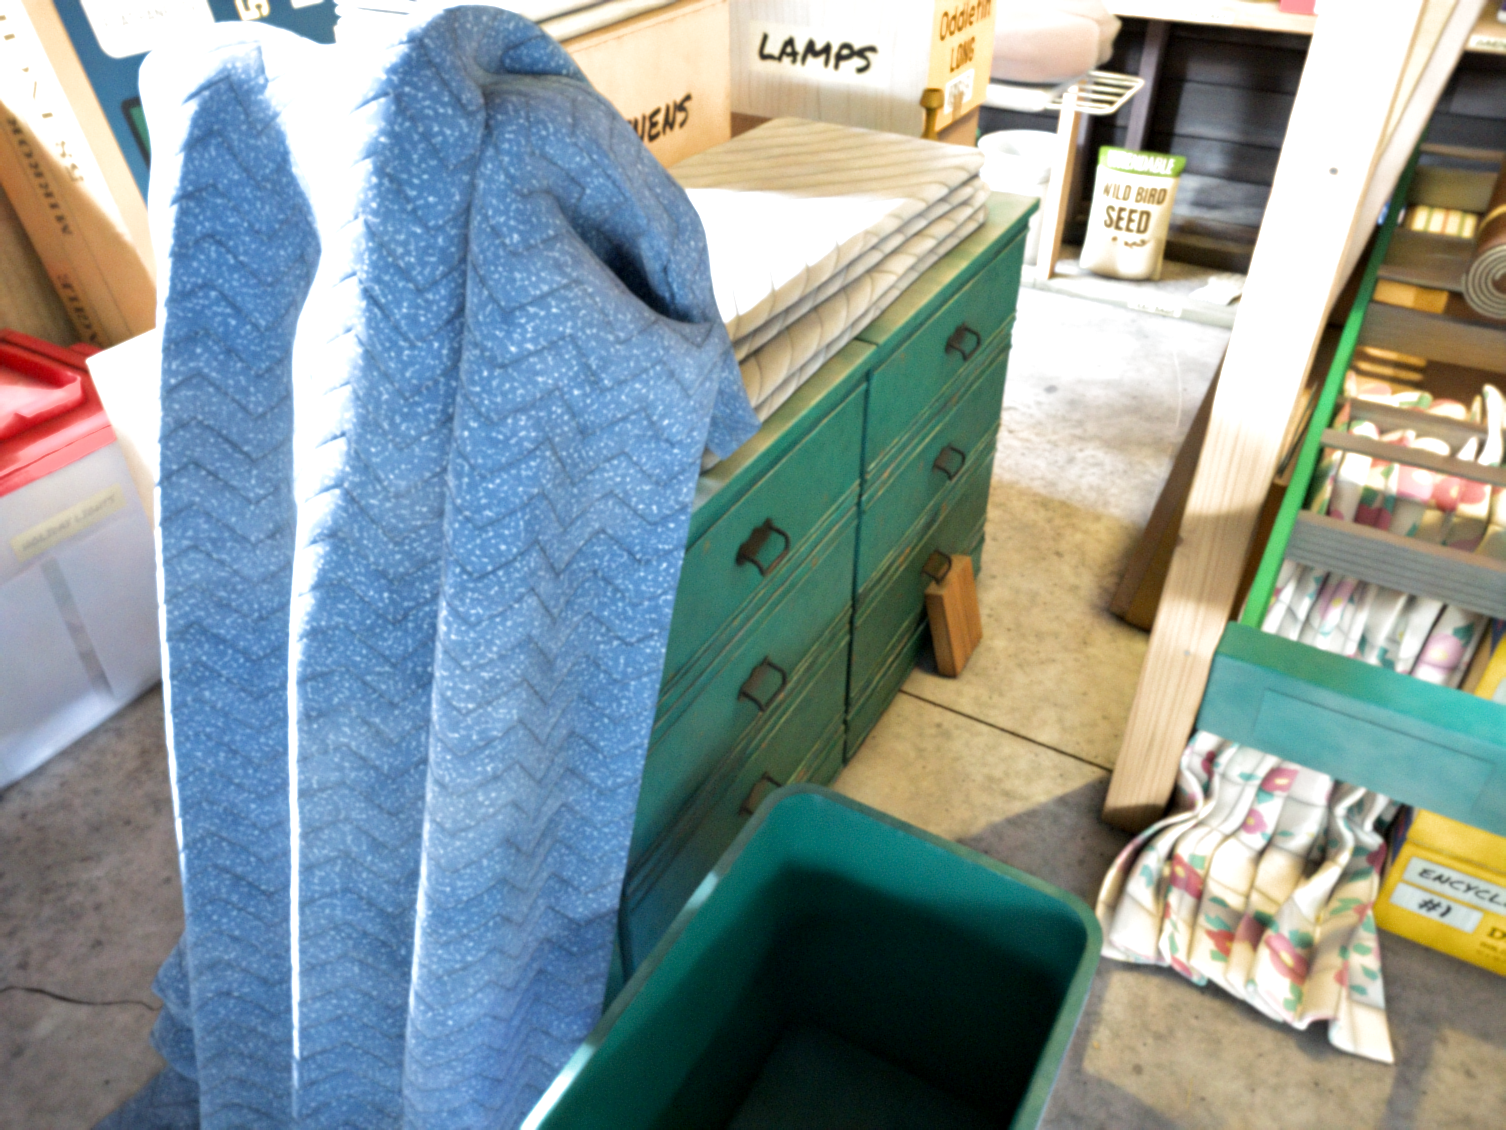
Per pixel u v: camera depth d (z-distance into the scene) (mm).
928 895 1314
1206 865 1809
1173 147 3761
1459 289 1820
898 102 2037
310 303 981
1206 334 3405
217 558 1154
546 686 1052
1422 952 1706
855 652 1864
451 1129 1243
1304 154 1243
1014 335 3407
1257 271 1331
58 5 1826
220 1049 1378
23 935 1745
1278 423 1411
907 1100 1465
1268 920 1722
